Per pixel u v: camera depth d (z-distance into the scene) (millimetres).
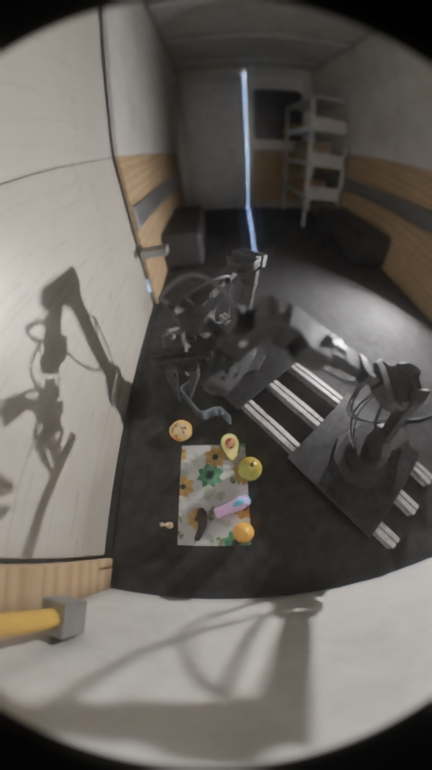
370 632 203
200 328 348
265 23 508
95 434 672
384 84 617
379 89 680
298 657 188
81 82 334
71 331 573
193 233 1422
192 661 199
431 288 1034
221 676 164
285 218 2357
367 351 1001
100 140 566
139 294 1126
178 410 910
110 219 760
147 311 1255
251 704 110
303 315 307
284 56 930
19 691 74
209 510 675
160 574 560
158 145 1249
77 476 550
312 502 651
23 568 276
